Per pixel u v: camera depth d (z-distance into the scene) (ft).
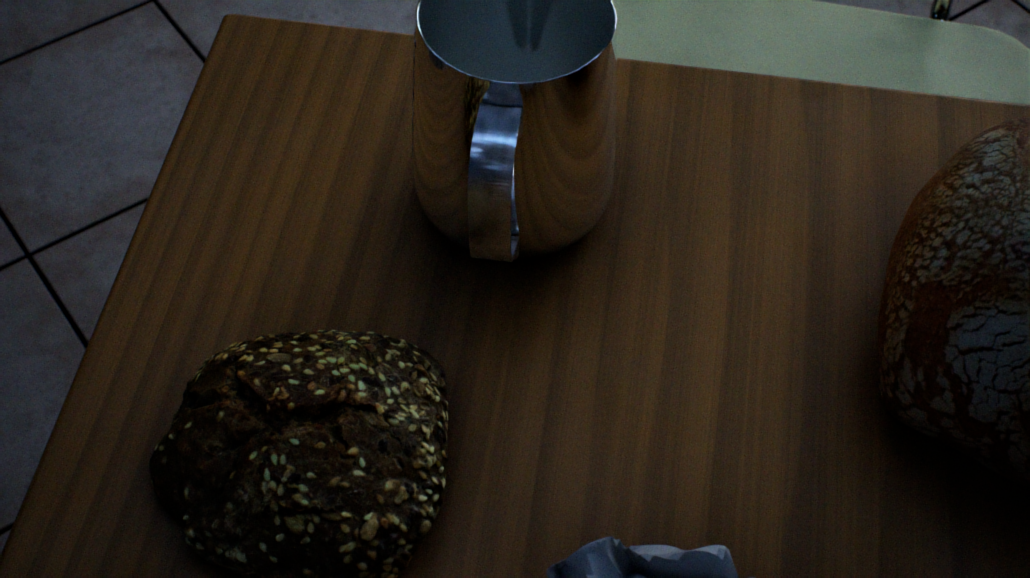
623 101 2.292
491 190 1.795
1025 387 1.735
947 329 1.787
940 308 1.800
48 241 5.254
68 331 5.008
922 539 1.821
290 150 2.218
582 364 1.979
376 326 2.015
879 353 1.915
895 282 1.887
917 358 1.817
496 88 1.813
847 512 1.843
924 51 3.760
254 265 2.079
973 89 3.676
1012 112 2.287
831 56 3.744
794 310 2.040
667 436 1.910
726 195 2.172
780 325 2.024
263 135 2.237
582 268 2.083
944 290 1.805
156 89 5.740
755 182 2.189
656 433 1.912
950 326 1.784
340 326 2.014
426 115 1.930
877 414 1.935
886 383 1.884
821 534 1.823
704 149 2.230
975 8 6.096
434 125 1.922
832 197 2.172
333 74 2.321
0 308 5.066
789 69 3.712
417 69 1.910
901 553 1.808
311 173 2.189
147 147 5.546
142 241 2.104
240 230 2.119
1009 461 1.800
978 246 1.794
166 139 5.573
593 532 1.821
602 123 1.935
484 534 1.818
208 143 2.225
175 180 2.177
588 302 2.045
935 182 1.950
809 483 1.869
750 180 2.191
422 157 2.003
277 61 2.338
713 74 2.332
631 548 1.783
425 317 2.025
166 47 5.889
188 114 2.263
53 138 5.569
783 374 1.973
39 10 6.016
